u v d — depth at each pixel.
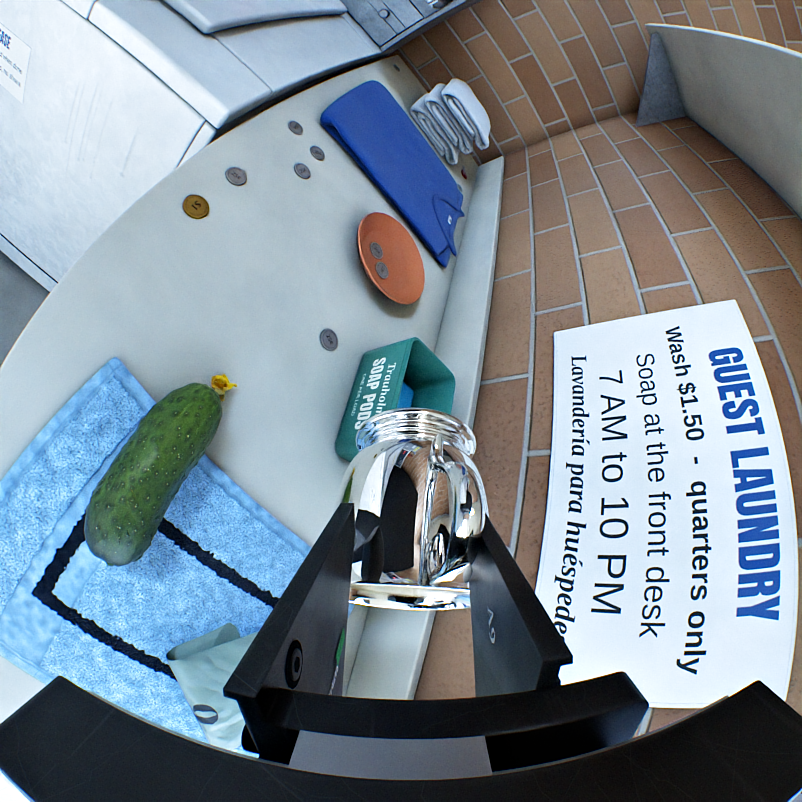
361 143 0.408
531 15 0.446
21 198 0.315
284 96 0.342
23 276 0.549
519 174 0.711
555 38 0.484
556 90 0.614
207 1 0.170
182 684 0.166
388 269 0.445
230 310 0.270
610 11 0.363
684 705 0.142
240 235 0.279
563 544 0.282
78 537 0.151
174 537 0.208
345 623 0.085
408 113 0.571
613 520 0.264
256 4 0.224
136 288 0.203
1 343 0.507
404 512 0.115
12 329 0.535
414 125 0.547
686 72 0.326
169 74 0.190
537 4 0.413
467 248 0.621
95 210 0.360
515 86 0.639
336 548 0.080
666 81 0.407
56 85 0.154
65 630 0.124
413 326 0.484
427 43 0.578
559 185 0.587
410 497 0.118
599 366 0.349
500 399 0.418
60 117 0.199
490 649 0.064
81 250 0.450
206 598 0.216
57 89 0.160
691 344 0.287
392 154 0.481
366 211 0.429
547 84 0.607
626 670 0.188
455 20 0.505
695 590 0.189
